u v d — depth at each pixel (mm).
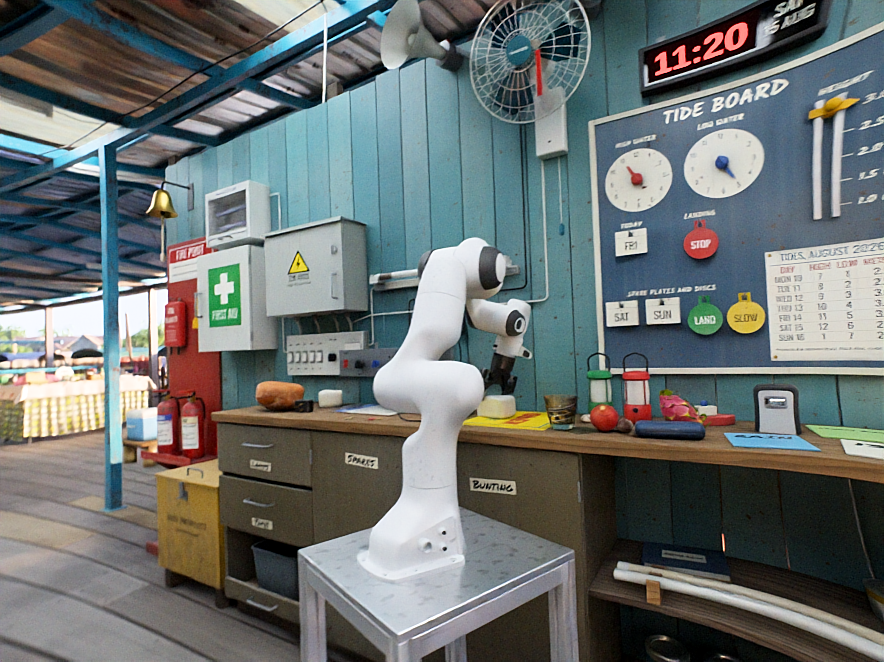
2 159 4128
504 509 1302
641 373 1345
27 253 7879
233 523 1932
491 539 1019
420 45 1645
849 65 1242
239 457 1912
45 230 6878
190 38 2654
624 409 1379
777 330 1292
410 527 893
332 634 1640
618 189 1512
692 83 1408
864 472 908
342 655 1708
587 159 1582
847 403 1234
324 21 2325
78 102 3166
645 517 1484
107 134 3487
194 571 2112
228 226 2467
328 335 2144
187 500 2139
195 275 2741
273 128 2413
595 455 1335
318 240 2024
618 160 1512
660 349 1448
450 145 1861
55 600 2278
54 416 6605
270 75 3039
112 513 3363
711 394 1391
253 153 2497
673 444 1082
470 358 1811
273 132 2413
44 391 6512
